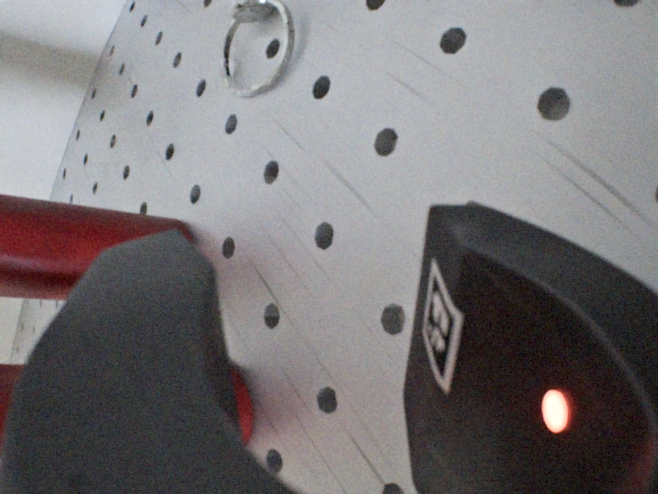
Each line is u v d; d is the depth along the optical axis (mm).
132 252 83
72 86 479
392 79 206
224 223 280
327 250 223
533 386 69
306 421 223
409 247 193
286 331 237
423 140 193
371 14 217
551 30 156
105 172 420
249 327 257
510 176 166
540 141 159
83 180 462
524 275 67
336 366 214
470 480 91
